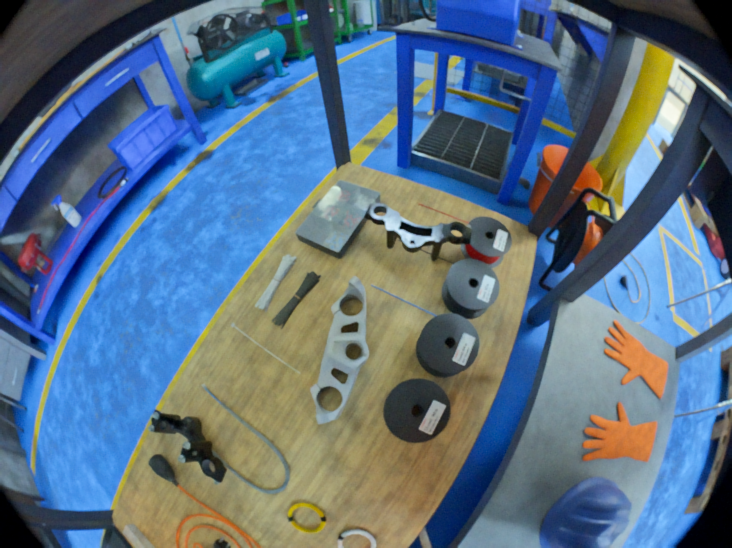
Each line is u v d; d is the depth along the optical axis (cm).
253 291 60.4
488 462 52.0
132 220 116.0
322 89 59.6
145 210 118.2
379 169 110.9
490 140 109.1
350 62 198.2
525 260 58.1
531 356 65.6
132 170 113.9
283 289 60.0
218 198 112.7
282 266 62.0
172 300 86.3
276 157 123.6
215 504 34.2
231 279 88.7
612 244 34.8
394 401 40.8
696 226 76.6
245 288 61.0
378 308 55.8
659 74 29.7
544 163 74.0
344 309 56.3
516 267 57.4
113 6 7.6
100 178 122.9
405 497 35.3
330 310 56.5
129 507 28.4
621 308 66.8
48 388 61.9
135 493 31.7
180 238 102.5
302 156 121.3
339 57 211.4
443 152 104.5
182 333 79.0
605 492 21.2
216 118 165.1
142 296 88.5
